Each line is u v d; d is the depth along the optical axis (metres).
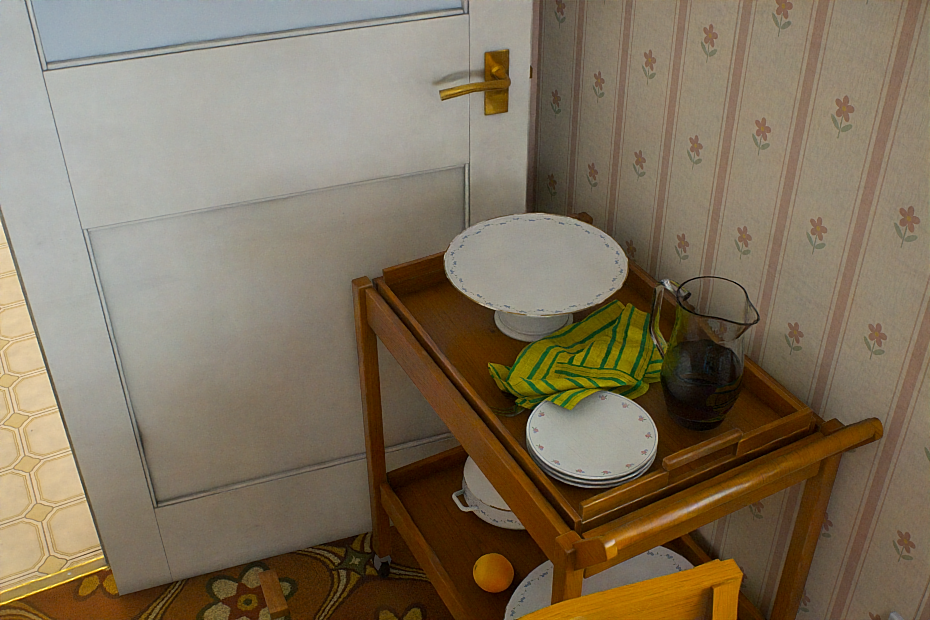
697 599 1.000
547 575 1.796
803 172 1.392
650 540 1.335
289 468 2.068
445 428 2.146
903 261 1.276
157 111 1.567
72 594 2.110
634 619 0.989
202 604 2.089
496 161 1.812
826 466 1.443
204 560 2.116
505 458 1.386
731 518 1.781
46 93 1.498
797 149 1.390
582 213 1.874
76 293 1.690
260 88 1.600
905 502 1.387
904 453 1.364
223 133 1.621
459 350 1.608
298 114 1.644
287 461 2.056
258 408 1.959
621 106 1.739
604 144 1.819
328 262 1.830
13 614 2.070
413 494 1.985
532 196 2.117
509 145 1.803
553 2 1.840
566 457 1.384
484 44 1.681
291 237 1.777
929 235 1.228
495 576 1.759
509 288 1.559
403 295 1.725
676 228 1.693
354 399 2.023
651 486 1.319
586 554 1.230
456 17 1.640
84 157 1.569
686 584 0.988
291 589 2.118
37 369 2.686
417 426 2.118
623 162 1.781
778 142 1.419
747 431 1.458
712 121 1.535
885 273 1.308
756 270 1.538
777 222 1.467
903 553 1.418
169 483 1.990
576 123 1.884
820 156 1.355
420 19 1.627
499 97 1.738
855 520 1.490
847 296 1.381
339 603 2.090
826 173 1.353
